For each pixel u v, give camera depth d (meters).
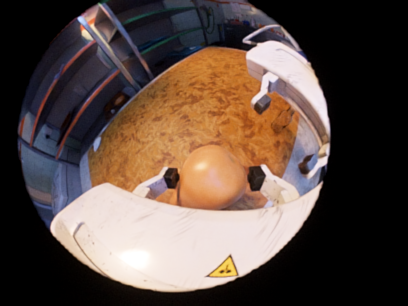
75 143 0.790
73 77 0.472
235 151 0.215
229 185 0.054
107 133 0.470
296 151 0.134
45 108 0.254
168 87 0.442
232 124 0.248
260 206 0.133
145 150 0.318
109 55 0.359
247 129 0.225
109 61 0.635
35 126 0.184
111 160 0.362
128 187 0.276
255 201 0.145
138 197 0.051
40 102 0.287
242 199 0.160
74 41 0.251
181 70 0.489
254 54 0.062
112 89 0.830
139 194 0.062
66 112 0.576
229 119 0.258
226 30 0.997
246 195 0.161
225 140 0.237
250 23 0.622
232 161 0.071
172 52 0.957
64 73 0.240
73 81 0.493
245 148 0.208
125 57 0.708
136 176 0.285
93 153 0.450
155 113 0.384
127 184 0.283
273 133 0.187
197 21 0.791
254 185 0.053
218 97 0.308
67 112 0.585
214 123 0.271
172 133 0.309
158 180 0.078
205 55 0.507
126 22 0.264
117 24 0.244
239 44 1.109
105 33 0.407
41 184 0.414
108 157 0.378
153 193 0.075
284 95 0.058
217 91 0.322
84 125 0.793
